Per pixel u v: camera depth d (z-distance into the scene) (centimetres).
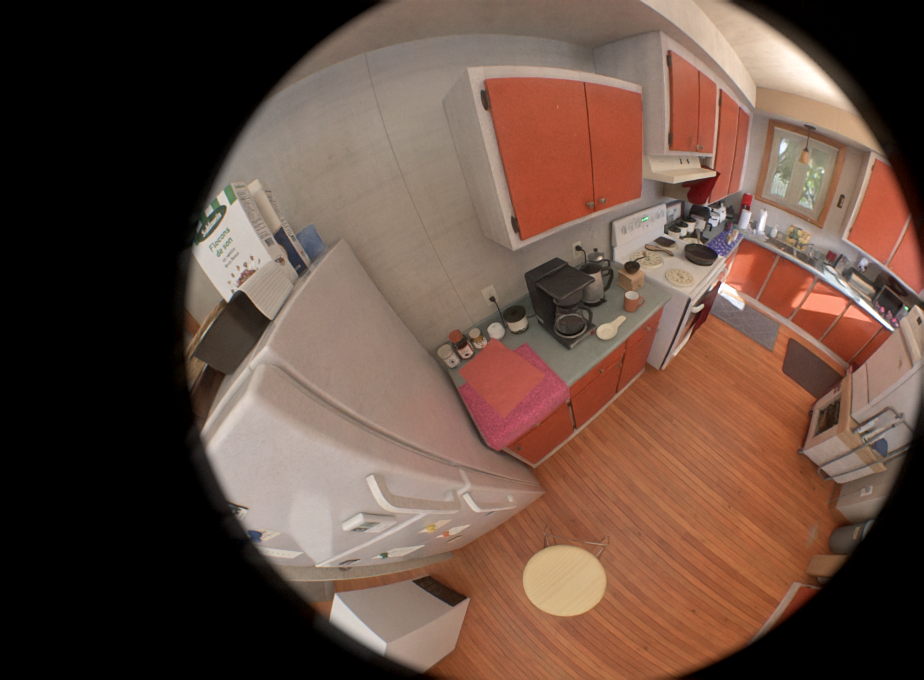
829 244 126.3
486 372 100.9
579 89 46.7
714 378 168.6
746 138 127.6
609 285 122.0
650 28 31.5
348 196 47.0
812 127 66.0
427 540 50.4
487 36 35.0
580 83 45.2
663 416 156.3
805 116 61.1
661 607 59.0
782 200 155.7
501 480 66.9
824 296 132.1
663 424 151.6
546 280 90.3
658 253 156.5
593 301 119.8
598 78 47.6
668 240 164.4
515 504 66.0
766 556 58.3
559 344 107.8
